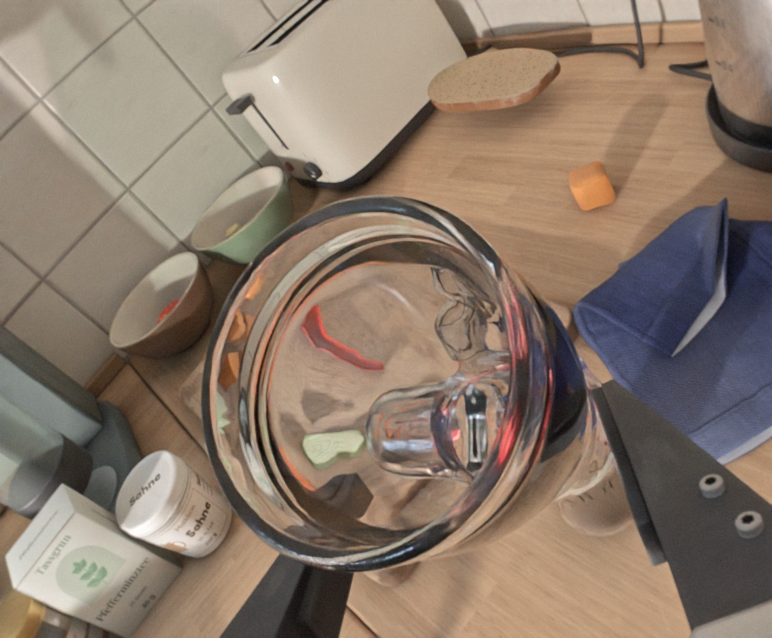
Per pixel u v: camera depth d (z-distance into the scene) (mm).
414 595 350
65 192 671
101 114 673
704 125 473
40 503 486
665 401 339
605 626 282
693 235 385
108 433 621
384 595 361
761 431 296
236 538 458
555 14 664
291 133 677
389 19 664
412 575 360
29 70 609
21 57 600
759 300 341
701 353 343
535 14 684
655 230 432
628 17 599
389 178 696
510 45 739
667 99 521
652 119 514
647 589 282
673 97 518
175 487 427
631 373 364
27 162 636
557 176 534
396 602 353
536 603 309
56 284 691
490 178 588
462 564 348
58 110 642
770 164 395
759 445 295
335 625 83
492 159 608
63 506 412
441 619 331
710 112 447
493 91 607
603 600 291
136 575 440
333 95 648
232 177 795
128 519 428
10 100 606
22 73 606
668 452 70
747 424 303
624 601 285
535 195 534
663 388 345
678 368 346
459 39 811
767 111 375
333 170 696
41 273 677
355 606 366
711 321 352
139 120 702
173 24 693
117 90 676
